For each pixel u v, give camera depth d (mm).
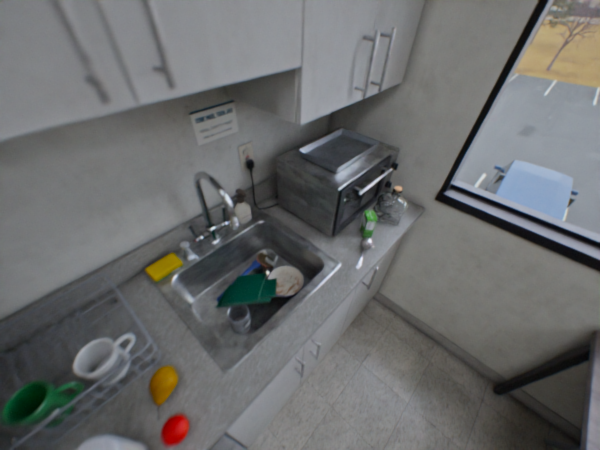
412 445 1295
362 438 1310
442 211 1174
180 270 934
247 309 914
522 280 1089
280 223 1121
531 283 1071
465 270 1251
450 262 1286
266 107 749
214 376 692
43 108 321
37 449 579
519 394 1418
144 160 757
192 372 697
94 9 311
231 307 913
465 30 808
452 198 1100
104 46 333
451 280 1338
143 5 341
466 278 1271
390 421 1363
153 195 833
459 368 1557
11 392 656
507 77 801
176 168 844
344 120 1279
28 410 582
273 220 1136
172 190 874
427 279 1446
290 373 1037
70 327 779
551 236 940
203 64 434
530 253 1014
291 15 509
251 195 1154
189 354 730
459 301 1373
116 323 791
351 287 900
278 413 1378
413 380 1505
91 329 753
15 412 552
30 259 672
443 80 915
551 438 1326
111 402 645
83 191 683
